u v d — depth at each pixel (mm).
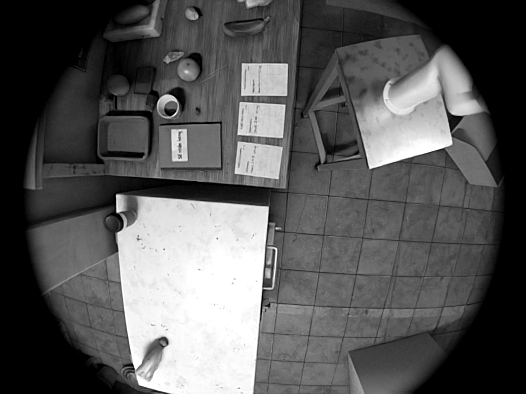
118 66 662
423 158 1472
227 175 704
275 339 1725
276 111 668
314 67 1414
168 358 818
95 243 683
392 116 655
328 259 1606
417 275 1601
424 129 656
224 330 784
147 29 593
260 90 660
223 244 734
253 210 713
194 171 706
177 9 628
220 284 756
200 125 671
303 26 1372
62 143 560
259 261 738
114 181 827
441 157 1464
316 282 1636
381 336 1691
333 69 711
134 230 740
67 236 561
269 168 695
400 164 1485
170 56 633
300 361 1750
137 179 989
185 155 686
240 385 824
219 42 643
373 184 1514
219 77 659
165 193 824
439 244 1558
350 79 644
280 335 1717
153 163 707
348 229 1567
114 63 660
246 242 730
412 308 1646
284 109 666
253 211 714
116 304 1742
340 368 1752
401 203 1525
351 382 1695
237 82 660
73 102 573
